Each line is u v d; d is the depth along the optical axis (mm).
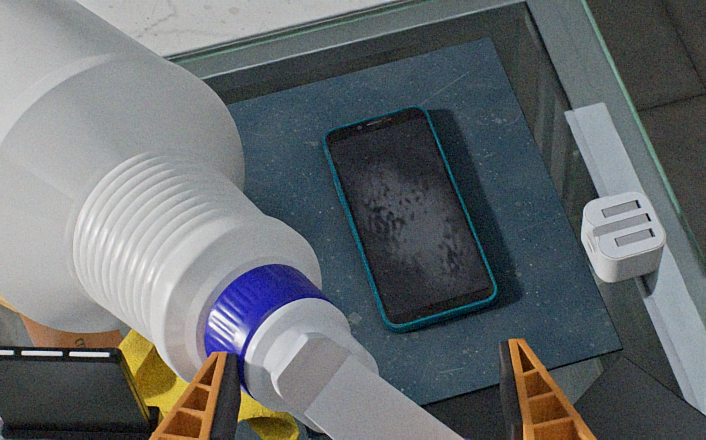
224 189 316
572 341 864
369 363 278
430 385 854
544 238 905
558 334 867
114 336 1013
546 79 1115
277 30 1024
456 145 950
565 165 1155
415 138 942
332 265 906
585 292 882
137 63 337
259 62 1016
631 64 2183
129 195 314
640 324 1937
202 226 301
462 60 990
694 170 2068
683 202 2039
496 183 931
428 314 871
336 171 933
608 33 2220
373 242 901
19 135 325
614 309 1952
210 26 1028
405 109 956
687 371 859
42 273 332
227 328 286
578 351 860
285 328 280
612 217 878
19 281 336
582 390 1334
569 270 891
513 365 271
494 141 950
